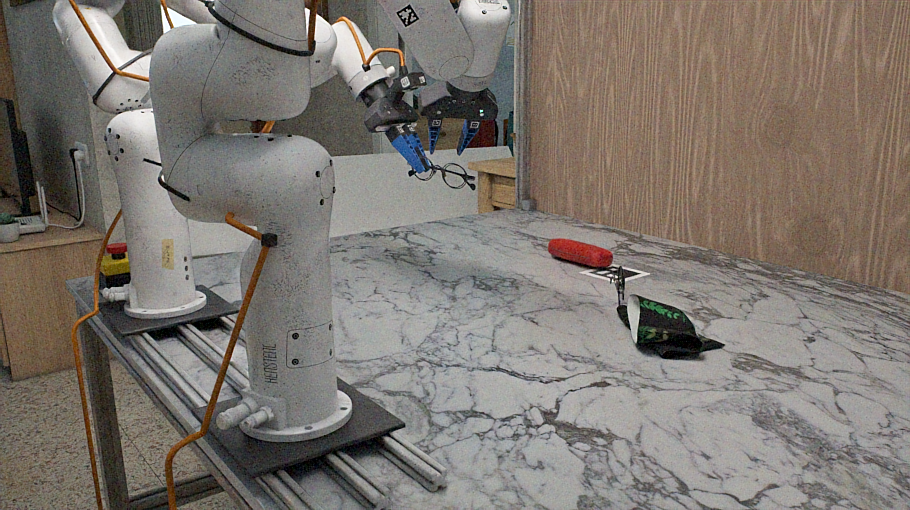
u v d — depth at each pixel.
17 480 2.152
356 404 0.898
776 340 1.154
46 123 3.418
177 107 0.759
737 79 1.566
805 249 1.508
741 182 1.598
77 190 2.971
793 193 1.509
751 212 1.591
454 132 4.642
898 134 1.334
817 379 1.016
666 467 0.806
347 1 3.507
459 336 1.185
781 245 1.548
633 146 1.814
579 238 1.797
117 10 1.280
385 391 0.995
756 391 0.983
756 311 1.283
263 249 0.760
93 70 1.165
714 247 1.678
